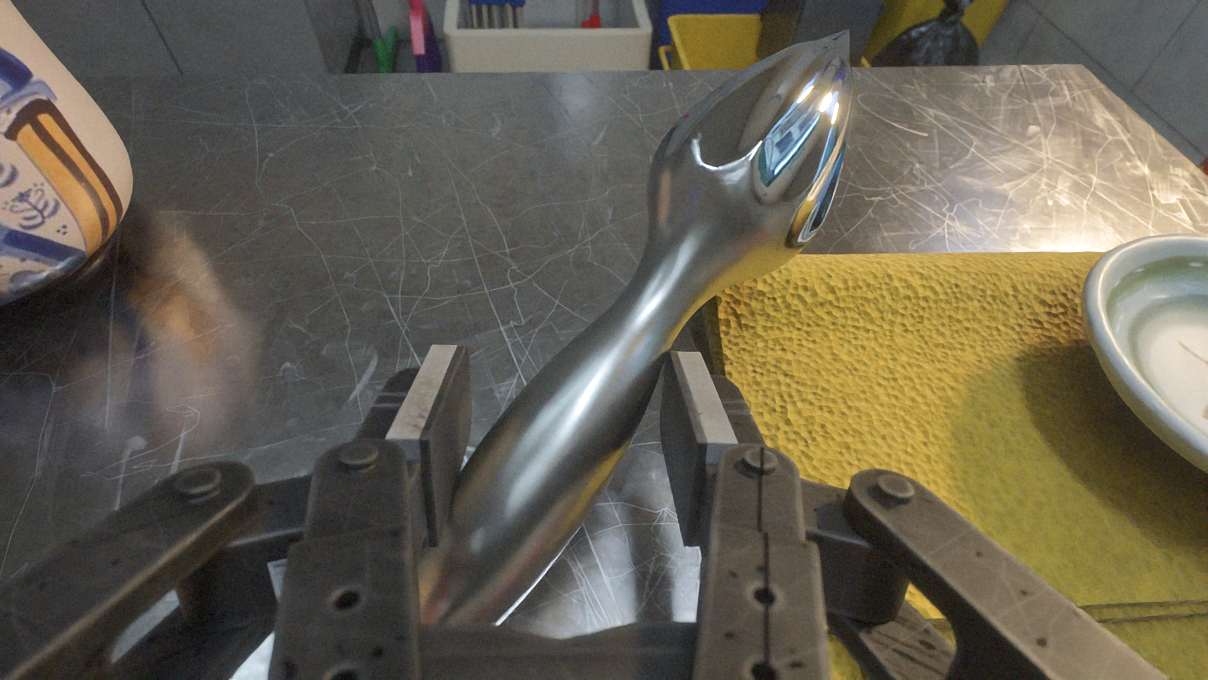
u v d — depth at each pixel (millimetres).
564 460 112
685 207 125
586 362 118
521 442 113
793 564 67
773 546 69
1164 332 182
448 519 112
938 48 1559
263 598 83
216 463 84
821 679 54
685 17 1522
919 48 1573
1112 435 178
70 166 187
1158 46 1373
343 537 67
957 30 1563
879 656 86
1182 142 1334
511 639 64
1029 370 191
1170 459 173
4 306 202
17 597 63
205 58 1461
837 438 172
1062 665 63
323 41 1496
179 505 76
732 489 86
